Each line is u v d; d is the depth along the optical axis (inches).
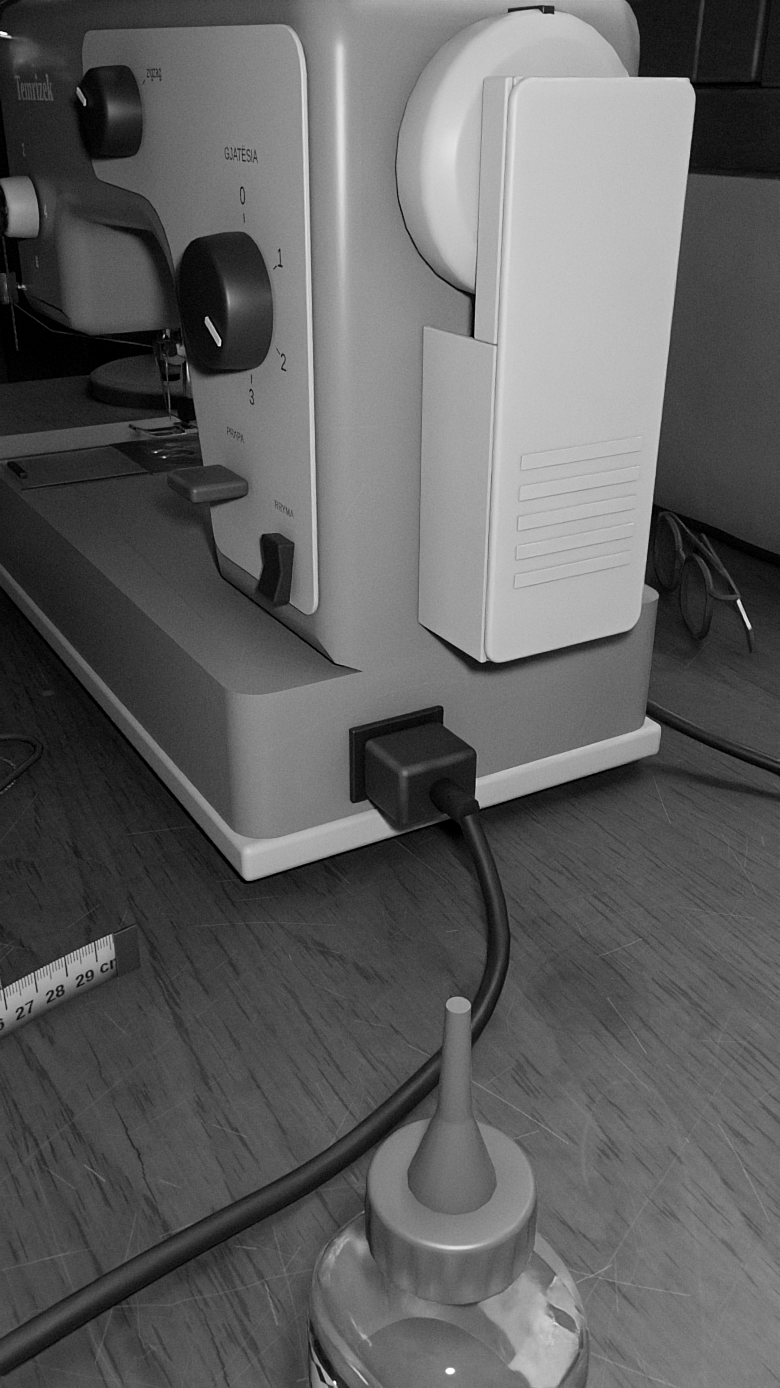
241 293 14.08
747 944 15.39
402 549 15.19
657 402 14.24
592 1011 14.24
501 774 17.53
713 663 23.00
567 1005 14.34
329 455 14.35
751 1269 11.15
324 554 14.96
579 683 17.68
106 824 17.84
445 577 14.88
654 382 14.10
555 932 15.58
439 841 17.47
